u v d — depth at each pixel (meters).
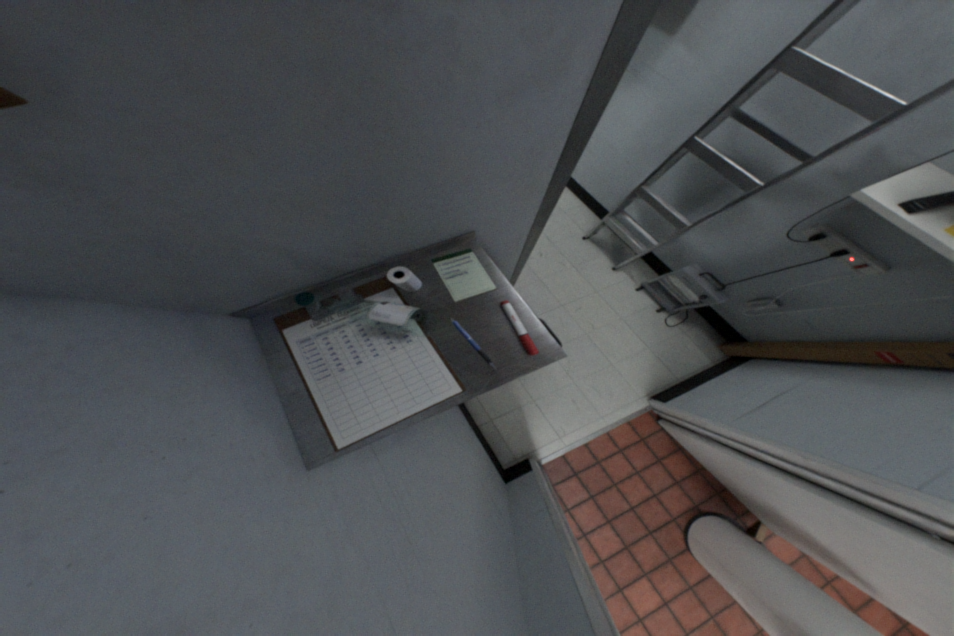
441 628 0.330
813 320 0.950
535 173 0.300
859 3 0.535
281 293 0.335
